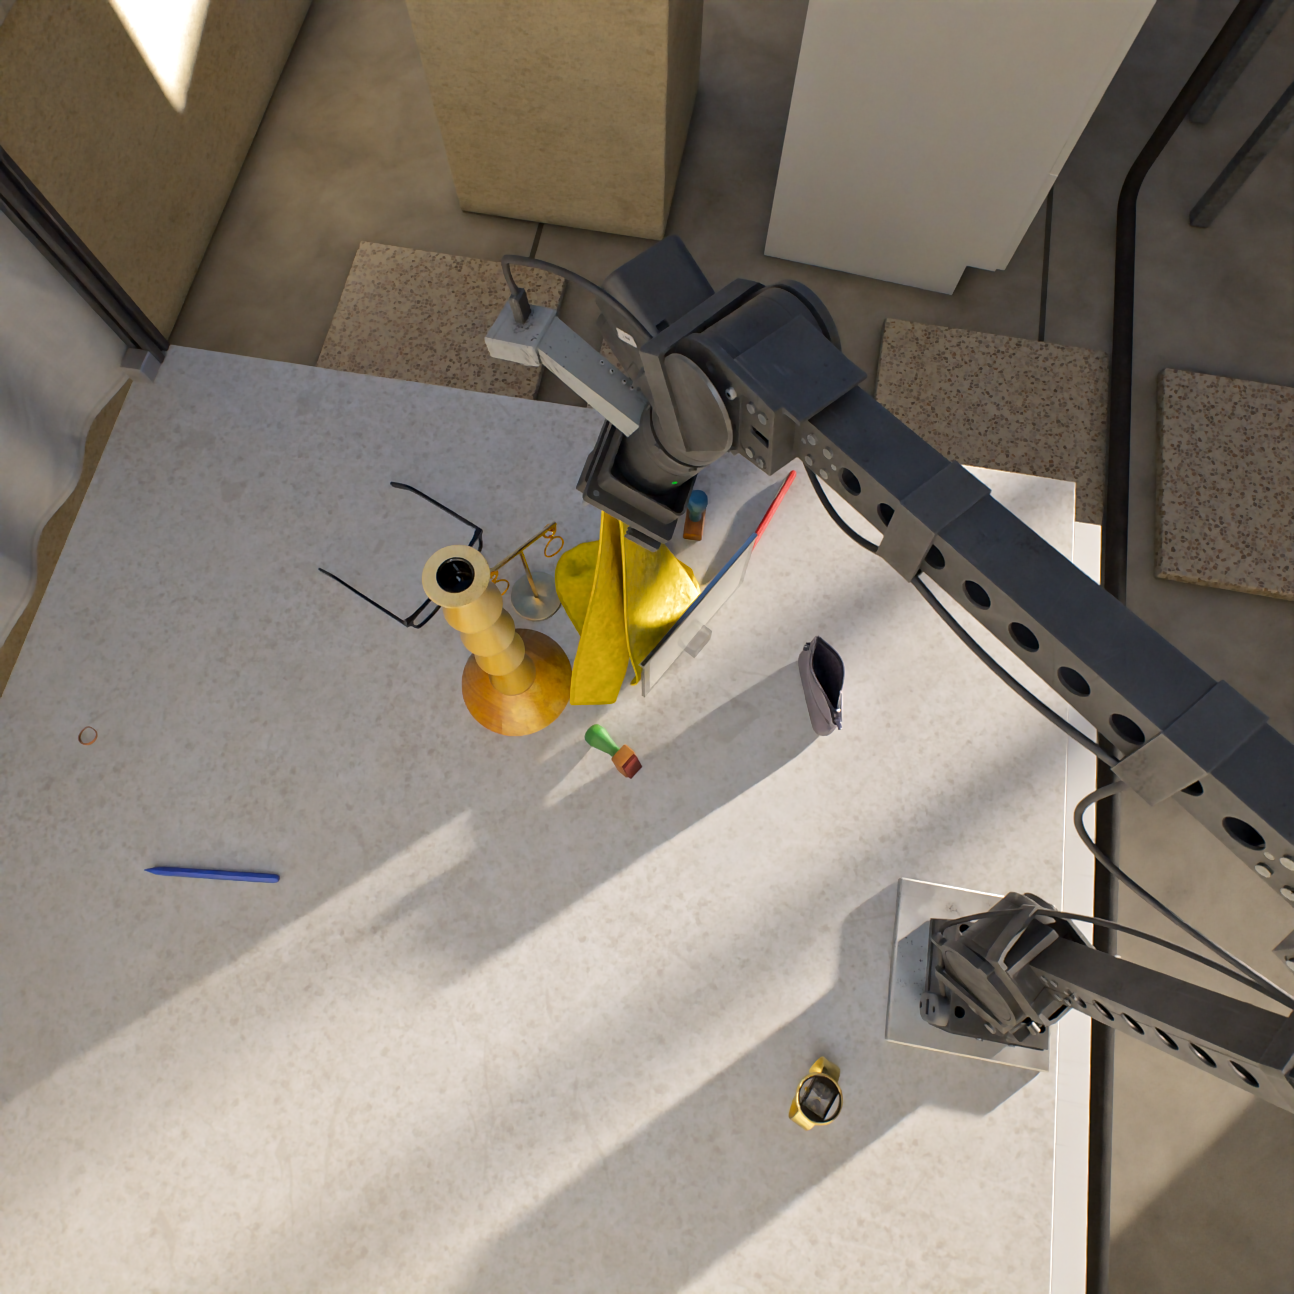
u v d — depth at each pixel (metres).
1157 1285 1.347
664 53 1.528
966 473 0.370
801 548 0.936
